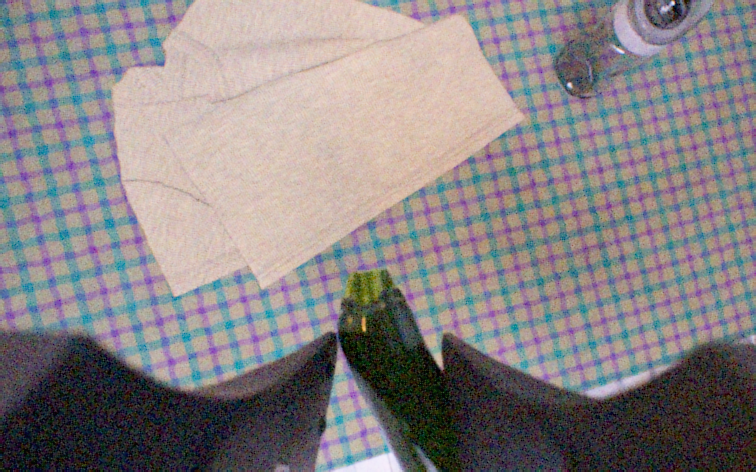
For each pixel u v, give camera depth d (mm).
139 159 337
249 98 328
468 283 378
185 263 341
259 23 353
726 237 417
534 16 393
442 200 376
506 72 388
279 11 356
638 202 404
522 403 64
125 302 337
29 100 330
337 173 359
